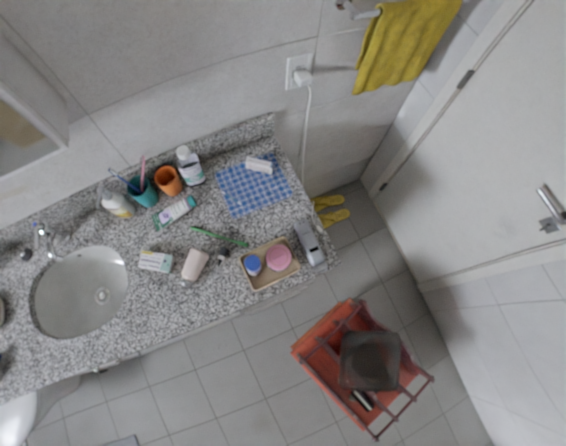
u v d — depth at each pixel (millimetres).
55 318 852
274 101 838
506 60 664
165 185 887
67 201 771
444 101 934
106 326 755
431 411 1419
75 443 1323
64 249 824
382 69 749
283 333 1570
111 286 953
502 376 1126
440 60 871
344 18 629
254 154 939
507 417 1176
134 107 625
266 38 609
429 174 1211
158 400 1426
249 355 1527
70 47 425
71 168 689
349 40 710
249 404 1439
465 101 857
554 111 607
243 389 1465
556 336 812
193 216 868
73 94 509
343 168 1588
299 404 1443
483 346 1204
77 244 831
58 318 864
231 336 1558
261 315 1599
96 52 457
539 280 813
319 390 1469
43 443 1316
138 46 490
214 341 1546
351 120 1132
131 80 554
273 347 1544
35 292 802
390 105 1140
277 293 804
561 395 868
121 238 841
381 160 1542
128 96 590
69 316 899
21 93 358
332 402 1447
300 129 1045
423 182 1275
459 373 1481
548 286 787
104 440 1336
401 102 1151
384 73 773
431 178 1208
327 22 625
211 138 842
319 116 1014
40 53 410
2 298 765
